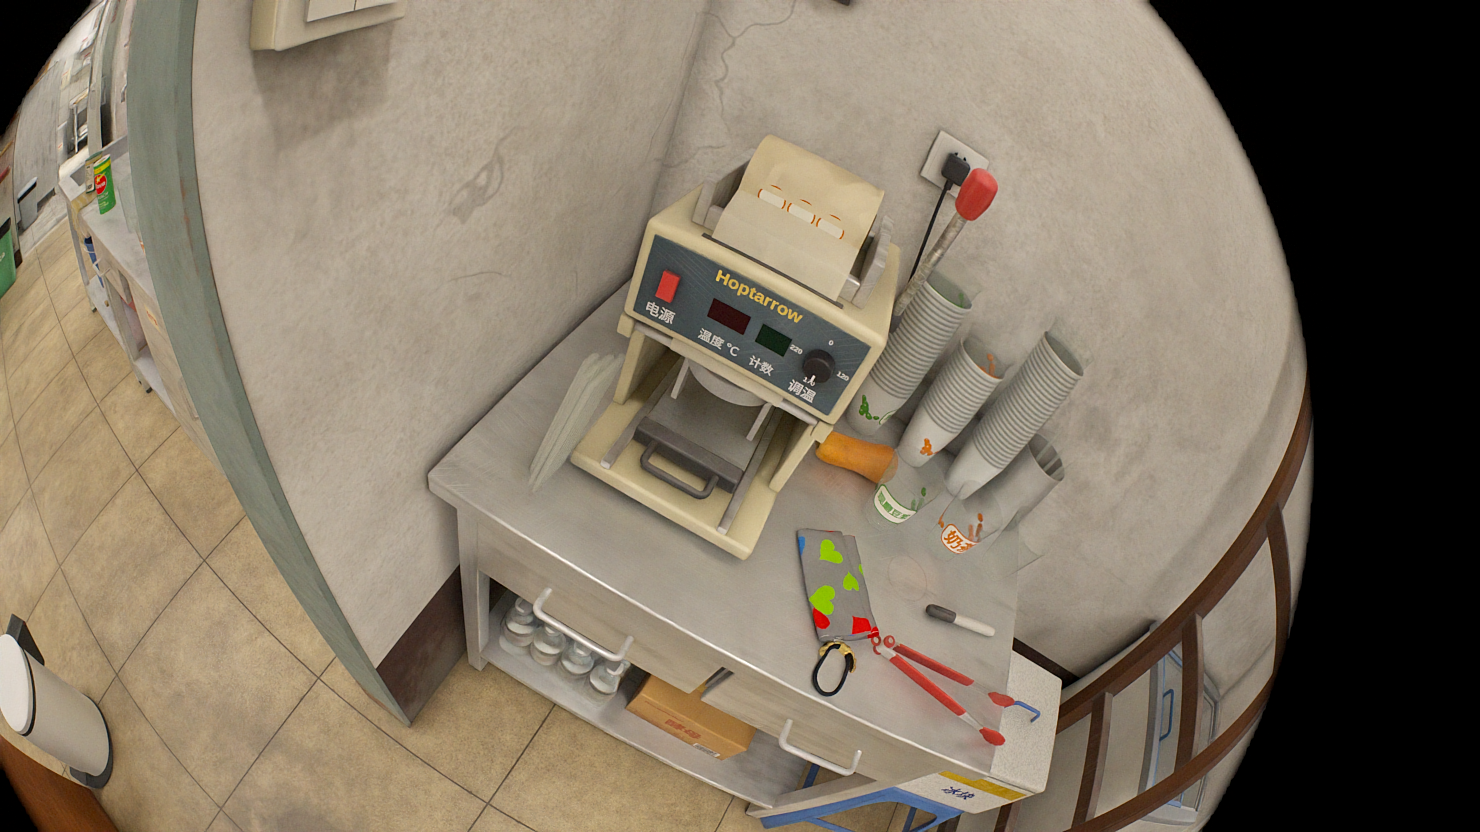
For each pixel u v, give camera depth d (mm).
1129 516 735
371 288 411
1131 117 358
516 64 392
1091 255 553
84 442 1284
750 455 707
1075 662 1013
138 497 1263
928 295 659
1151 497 680
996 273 676
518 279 638
